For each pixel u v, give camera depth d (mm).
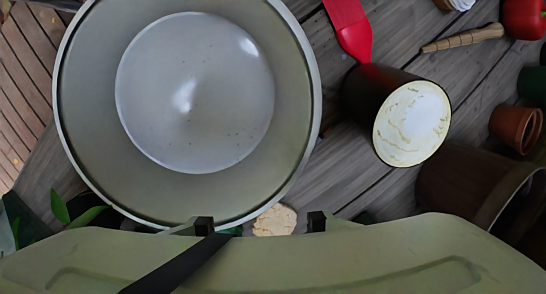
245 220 198
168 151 259
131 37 214
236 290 57
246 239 89
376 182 303
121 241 84
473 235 56
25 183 268
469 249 51
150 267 67
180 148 259
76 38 150
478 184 189
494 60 252
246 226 305
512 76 263
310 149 181
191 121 250
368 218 294
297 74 186
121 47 212
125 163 228
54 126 245
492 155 205
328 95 256
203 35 224
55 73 148
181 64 231
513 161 174
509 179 154
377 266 58
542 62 250
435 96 144
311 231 127
